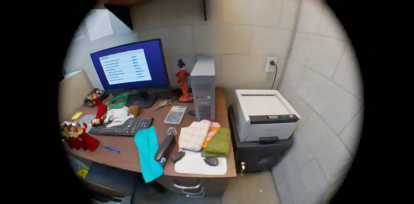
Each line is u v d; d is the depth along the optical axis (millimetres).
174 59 773
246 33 659
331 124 408
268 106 709
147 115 644
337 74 367
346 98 328
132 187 515
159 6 550
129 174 569
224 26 637
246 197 804
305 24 511
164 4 545
